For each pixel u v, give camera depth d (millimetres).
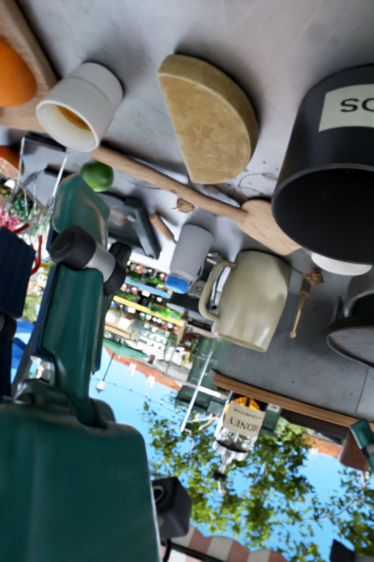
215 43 166
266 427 8277
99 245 93
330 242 219
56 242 87
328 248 218
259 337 436
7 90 214
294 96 185
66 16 177
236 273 470
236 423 610
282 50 155
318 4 126
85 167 346
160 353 5262
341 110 137
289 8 131
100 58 205
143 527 58
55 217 99
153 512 65
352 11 124
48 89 236
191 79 174
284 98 190
